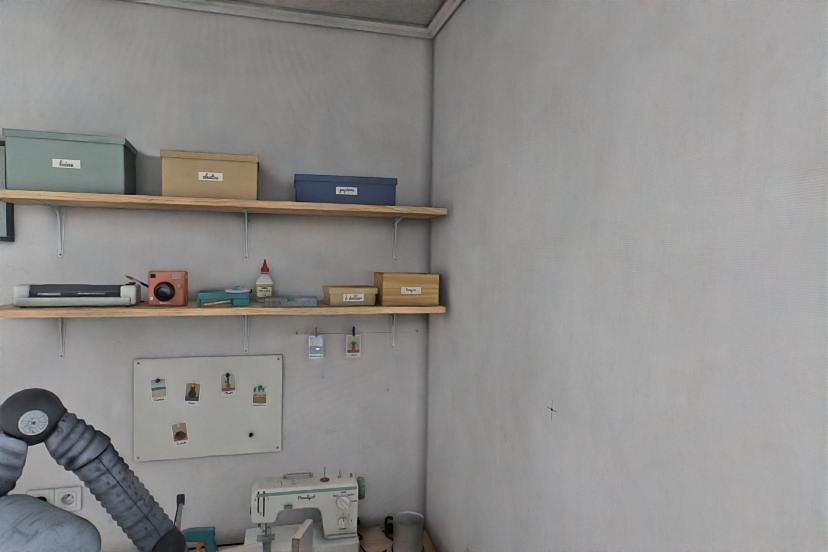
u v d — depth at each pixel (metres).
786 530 0.710
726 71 0.803
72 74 1.880
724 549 0.803
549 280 1.287
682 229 0.882
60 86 1.873
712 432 0.823
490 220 1.623
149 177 1.952
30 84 1.851
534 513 1.354
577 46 1.181
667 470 0.913
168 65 1.951
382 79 2.139
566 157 1.219
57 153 1.654
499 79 1.568
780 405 0.717
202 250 2.006
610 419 1.061
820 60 0.670
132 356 1.966
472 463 1.752
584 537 1.146
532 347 1.367
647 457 0.960
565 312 1.219
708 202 0.832
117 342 1.952
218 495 2.061
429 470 2.201
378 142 2.147
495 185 1.590
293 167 2.072
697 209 0.853
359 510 2.197
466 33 1.827
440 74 2.092
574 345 1.183
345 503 1.918
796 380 0.696
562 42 1.240
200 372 2.015
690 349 0.865
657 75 0.941
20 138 1.625
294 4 1.977
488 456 1.629
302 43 2.059
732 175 0.790
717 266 0.815
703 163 0.842
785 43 0.714
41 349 1.895
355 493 1.938
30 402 1.079
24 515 0.928
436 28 2.098
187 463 2.028
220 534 2.069
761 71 0.747
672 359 0.902
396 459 2.225
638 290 0.984
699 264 0.848
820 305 0.667
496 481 1.573
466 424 1.805
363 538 2.108
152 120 1.946
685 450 0.875
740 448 0.776
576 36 1.185
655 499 0.941
